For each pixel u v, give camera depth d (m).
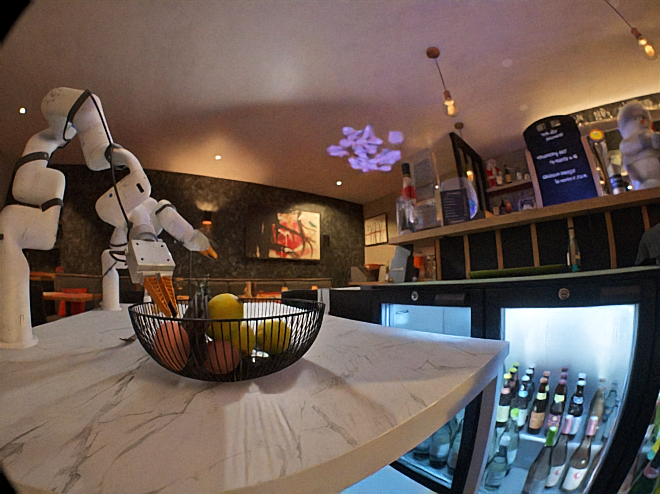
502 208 2.543
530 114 1.692
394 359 0.429
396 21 0.994
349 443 0.181
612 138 1.234
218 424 0.190
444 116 1.981
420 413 0.231
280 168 3.063
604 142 0.657
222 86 1.431
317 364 0.414
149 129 1.667
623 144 0.481
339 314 1.176
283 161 2.874
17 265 0.159
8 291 0.130
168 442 0.137
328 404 0.261
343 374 0.364
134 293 1.181
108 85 0.924
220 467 0.126
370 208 4.655
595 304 0.332
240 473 0.125
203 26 0.837
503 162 2.579
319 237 4.076
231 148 2.396
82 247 1.767
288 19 0.949
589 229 0.658
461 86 1.536
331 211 4.331
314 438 0.188
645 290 0.235
